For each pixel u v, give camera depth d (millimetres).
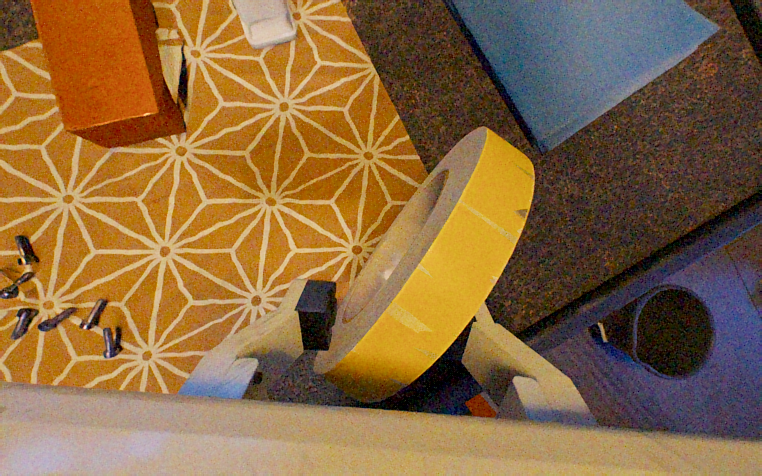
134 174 168
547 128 189
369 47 188
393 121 185
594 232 198
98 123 143
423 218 151
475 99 194
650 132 207
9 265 158
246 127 175
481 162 69
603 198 200
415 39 191
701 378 1222
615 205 201
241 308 170
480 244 62
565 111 191
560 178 197
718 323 1244
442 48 193
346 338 83
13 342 157
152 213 167
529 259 192
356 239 179
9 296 153
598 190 200
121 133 154
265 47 179
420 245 70
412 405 172
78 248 162
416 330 62
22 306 158
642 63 199
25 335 158
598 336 1150
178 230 168
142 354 163
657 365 1007
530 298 191
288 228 175
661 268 190
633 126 205
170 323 166
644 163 205
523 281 191
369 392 76
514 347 67
